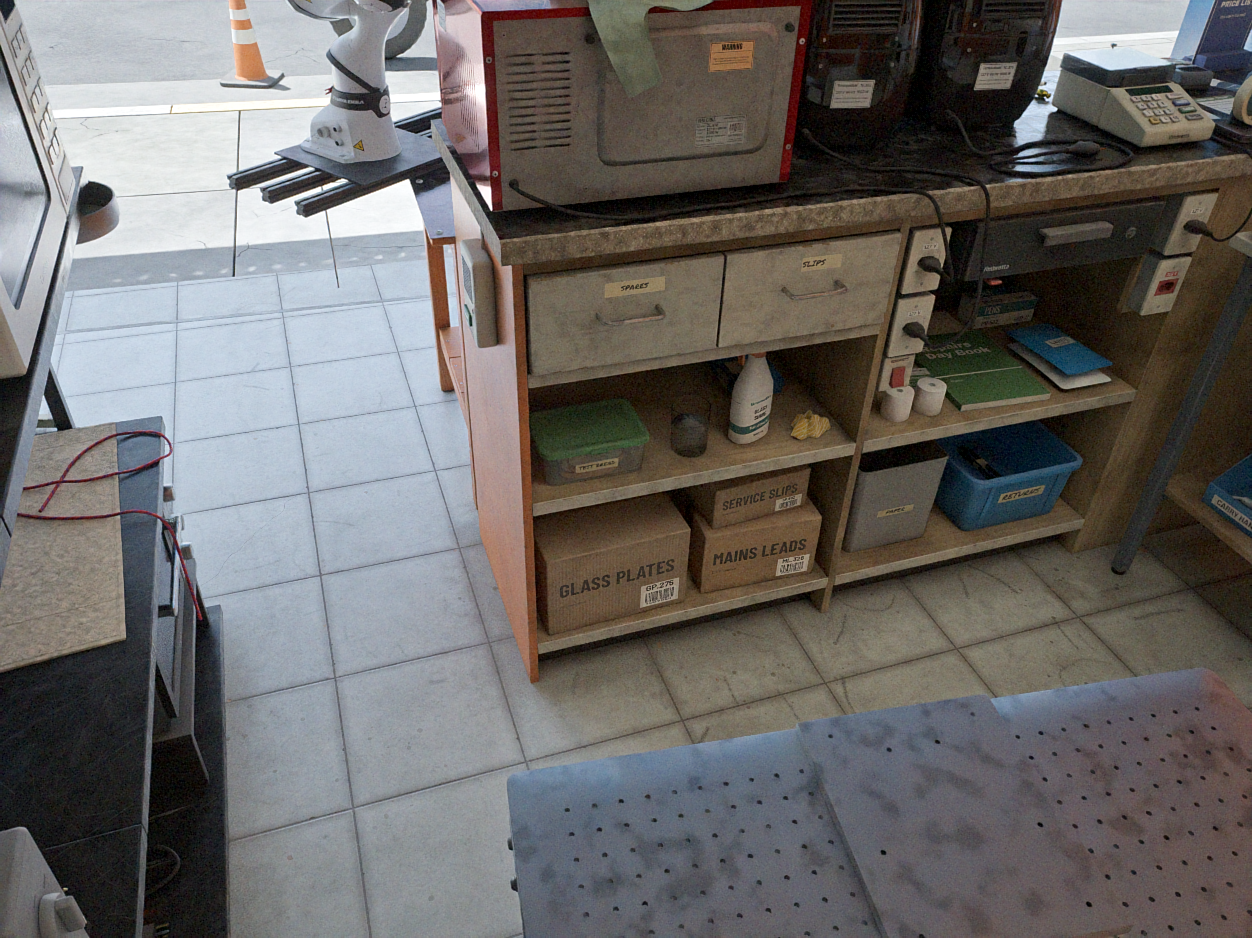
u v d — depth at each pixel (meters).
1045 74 2.181
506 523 1.960
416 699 1.990
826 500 2.095
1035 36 1.751
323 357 3.032
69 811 1.148
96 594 1.419
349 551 2.335
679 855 0.866
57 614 1.387
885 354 1.844
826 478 2.077
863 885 0.843
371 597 2.216
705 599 2.087
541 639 1.982
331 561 2.306
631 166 1.489
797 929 0.817
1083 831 0.900
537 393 2.043
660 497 2.037
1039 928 0.812
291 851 1.720
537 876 0.847
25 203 1.206
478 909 1.646
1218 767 0.961
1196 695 1.032
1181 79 2.089
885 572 2.206
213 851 1.629
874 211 1.592
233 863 1.699
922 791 0.912
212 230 3.736
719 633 2.161
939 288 2.359
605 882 0.844
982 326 2.326
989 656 2.133
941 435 2.001
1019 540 2.303
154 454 1.694
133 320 3.173
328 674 2.035
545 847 0.868
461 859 1.716
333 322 3.208
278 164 2.175
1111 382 2.148
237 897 1.652
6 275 1.056
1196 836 0.900
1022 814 0.896
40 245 1.152
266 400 2.834
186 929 1.526
